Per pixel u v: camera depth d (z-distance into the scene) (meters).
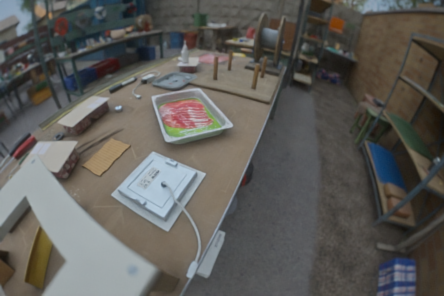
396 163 1.173
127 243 0.198
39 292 0.099
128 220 0.224
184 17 4.262
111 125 0.393
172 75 0.652
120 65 2.176
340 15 2.613
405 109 1.179
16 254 0.122
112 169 0.292
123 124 0.398
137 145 0.344
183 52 0.644
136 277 0.078
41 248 0.144
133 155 0.323
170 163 0.290
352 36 2.735
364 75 2.391
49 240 0.163
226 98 0.521
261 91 0.555
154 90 0.548
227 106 0.483
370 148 1.330
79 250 0.082
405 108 1.180
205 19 3.131
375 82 1.958
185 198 0.259
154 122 0.408
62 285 0.059
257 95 0.527
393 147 1.294
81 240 0.087
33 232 0.165
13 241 0.135
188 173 0.282
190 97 0.510
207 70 0.725
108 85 0.574
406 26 0.943
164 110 0.428
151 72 0.695
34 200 0.099
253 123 0.427
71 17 1.274
